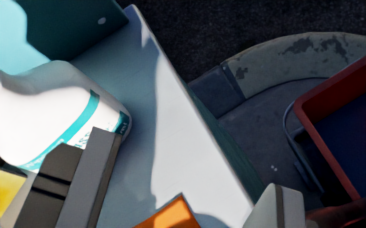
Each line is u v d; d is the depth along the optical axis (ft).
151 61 1.709
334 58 4.181
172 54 5.129
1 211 1.698
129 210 1.599
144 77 1.701
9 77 1.213
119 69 1.734
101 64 1.758
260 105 4.244
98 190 0.328
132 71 1.719
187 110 1.632
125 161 1.644
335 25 4.756
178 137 1.617
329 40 4.230
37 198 0.325
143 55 1.723
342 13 4.767
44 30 1.588
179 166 1.592
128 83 1.712
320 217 1.532
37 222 0.312
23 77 1.285
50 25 1.582
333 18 4.778
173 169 1.595
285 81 4.244
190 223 1.533
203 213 1.535
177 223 1.543
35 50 1.649
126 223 1.591
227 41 5.007
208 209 1.534
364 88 2.503
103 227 1.608
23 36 1.564
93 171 0.339
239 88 4.335
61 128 1.349
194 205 1.549
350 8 4.758
